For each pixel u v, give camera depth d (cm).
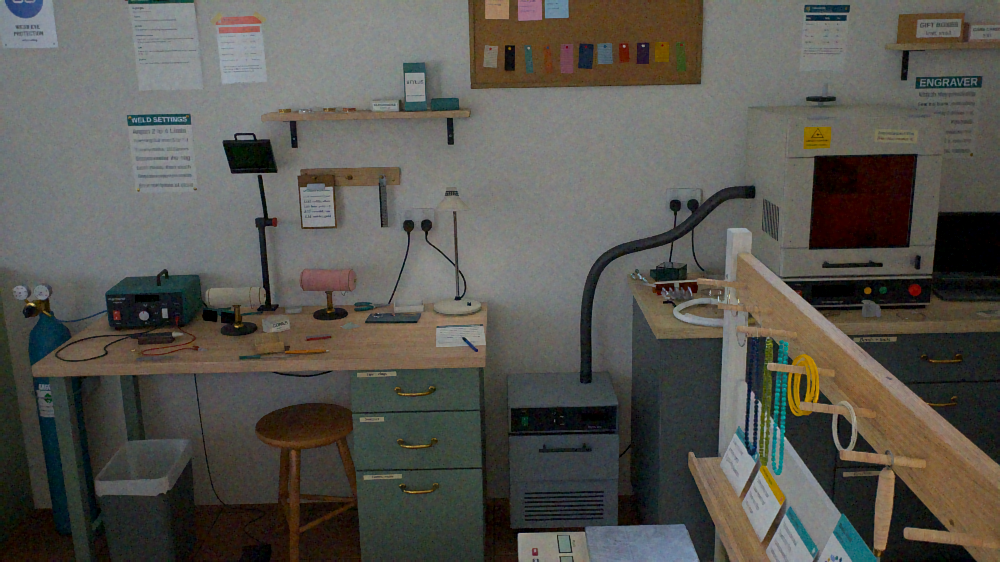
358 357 270.5
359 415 276.5
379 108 301.9
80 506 283.1
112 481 285.4
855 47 307.9
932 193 267.0
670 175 317.6
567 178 317.5
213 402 336.0
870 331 263.7
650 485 293.2
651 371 286.3
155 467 316.0
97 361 271.6
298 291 326.3
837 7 304.6
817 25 305.9
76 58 306.1
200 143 313.3
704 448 274.9
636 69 307.8
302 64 307.4
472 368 273.3
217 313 307.0
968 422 273.7
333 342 284.4
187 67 306.9
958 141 315.5
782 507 121.8
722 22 305.5
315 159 315.0
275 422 302.4
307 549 314.2
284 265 323.9
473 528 286.0
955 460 72.6
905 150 263.9
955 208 321.5
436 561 288.6
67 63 306.5
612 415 302.7
